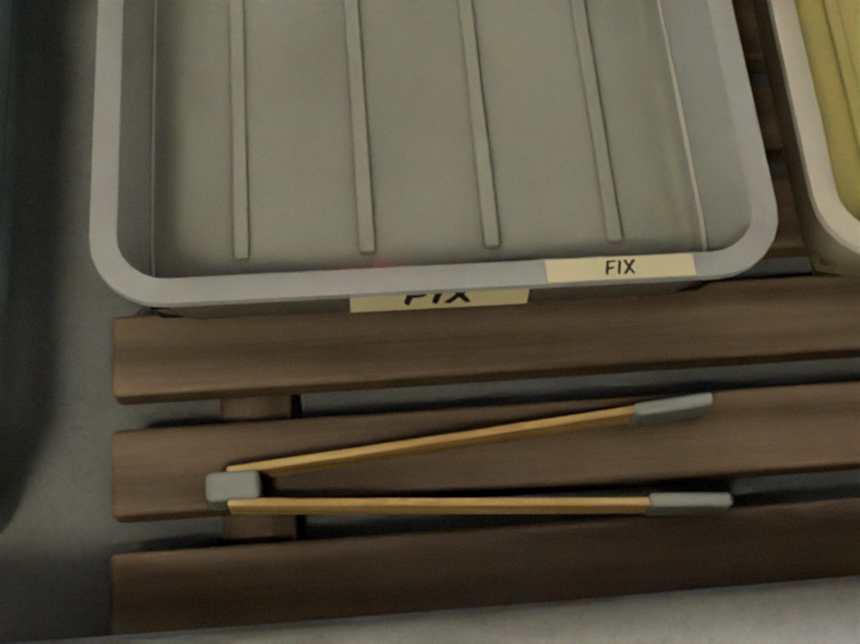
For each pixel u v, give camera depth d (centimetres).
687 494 47.7
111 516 51.3
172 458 49.2
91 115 59.1
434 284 46.1
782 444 50.8
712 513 48.9
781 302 53.4
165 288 45.4
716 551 48.8
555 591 47.9
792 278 54.0
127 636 36.5
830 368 55.8
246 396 51.7
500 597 47.6
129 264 46.3
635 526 49.1
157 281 45.5
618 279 46.6
